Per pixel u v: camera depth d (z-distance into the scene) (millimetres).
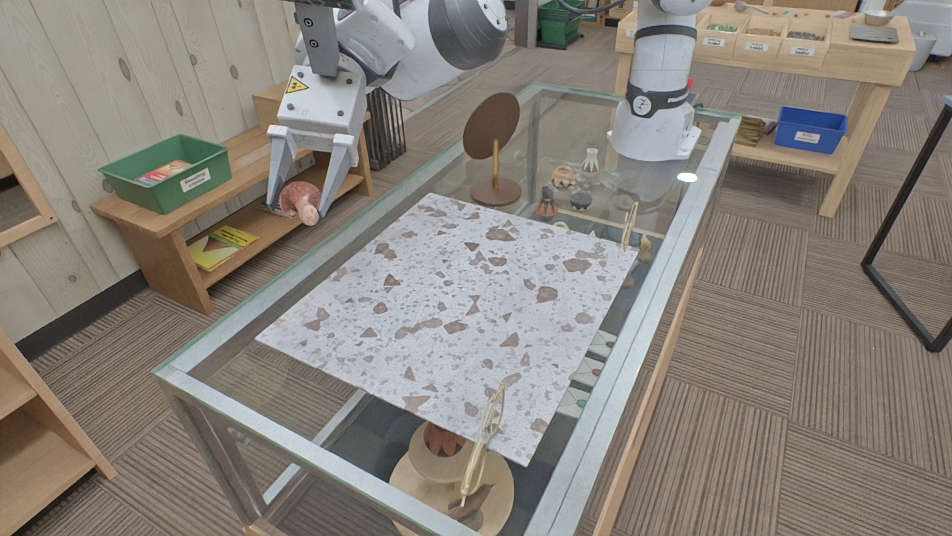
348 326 732
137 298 2265
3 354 1276
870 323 2043
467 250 865
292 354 693
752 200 2767
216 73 2322
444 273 819
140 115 2090
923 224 2557
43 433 1614
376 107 2911
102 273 2133
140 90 2069
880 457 1599
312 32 471
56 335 2043
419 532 532
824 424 1694
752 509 1483
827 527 1440
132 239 2106
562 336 707
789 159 2604
